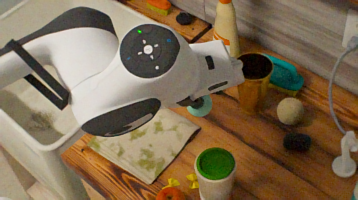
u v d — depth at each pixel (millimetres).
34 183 2070
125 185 1110
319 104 1213
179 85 620
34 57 633
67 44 630
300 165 1101
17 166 1938
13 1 1882
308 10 1167
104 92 603
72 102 633
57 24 635
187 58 601
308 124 1175
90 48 627
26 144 1309
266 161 1117
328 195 1045
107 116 613
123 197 1089
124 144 1178
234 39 1248
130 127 656
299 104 1140
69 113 1739
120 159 1148
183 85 631
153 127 1203
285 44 1302
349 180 1062
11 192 2192
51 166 1284
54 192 1528
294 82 1221
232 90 1269
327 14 1131
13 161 1906
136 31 583
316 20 1168
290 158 1117
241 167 1113
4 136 1527
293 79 1216
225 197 998
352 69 1182
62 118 1726
